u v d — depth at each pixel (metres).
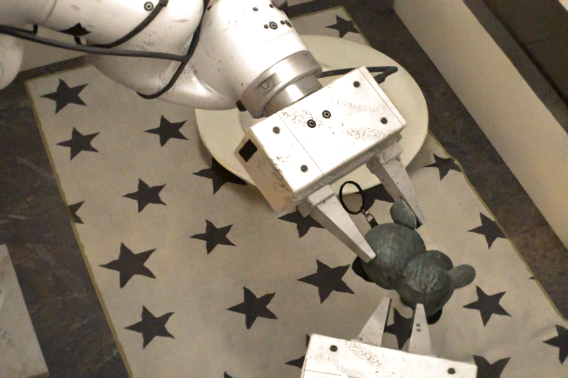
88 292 1.401
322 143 1.061
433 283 1.049
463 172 1.557
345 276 1.435
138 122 1.595
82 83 1.641
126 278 1.417
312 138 1.059
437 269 1.060
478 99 1.602
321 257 1.454
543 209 1.514
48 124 1.585
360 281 1.433
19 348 1.326
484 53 1.550
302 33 1.734
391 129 1.090
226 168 1.489
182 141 1.575
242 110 1.116
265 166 1.053
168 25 1.031
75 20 1.005
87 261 1.431
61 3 0.990
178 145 1.570
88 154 1.551
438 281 1.049
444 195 1.533
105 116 1.600
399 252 1.064
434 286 1.048
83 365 1.331
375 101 1.096
